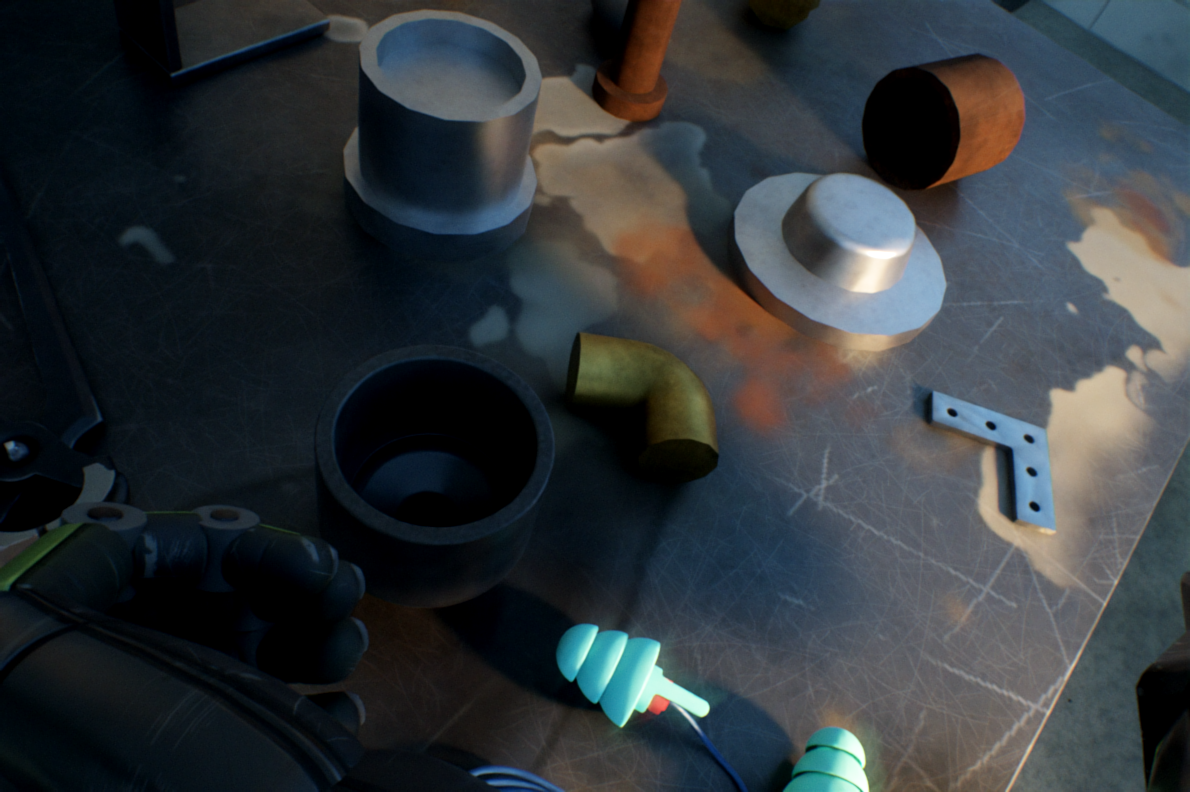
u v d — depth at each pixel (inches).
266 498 13.23
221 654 4.26
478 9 21.90
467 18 16.37
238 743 3.65
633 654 11.84
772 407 16.45
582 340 14.65
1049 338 19.34
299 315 15.31
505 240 17.07
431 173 15.45
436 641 12.53
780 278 17.77
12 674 4.11
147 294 14.88
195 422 13.70
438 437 12.53
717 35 23.63
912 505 15.82
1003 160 21.23
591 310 16.88
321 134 18.07
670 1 18.70
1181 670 7.79
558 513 14.14
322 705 7.48
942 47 26.04
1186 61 106.01
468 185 15.76
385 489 12.29
